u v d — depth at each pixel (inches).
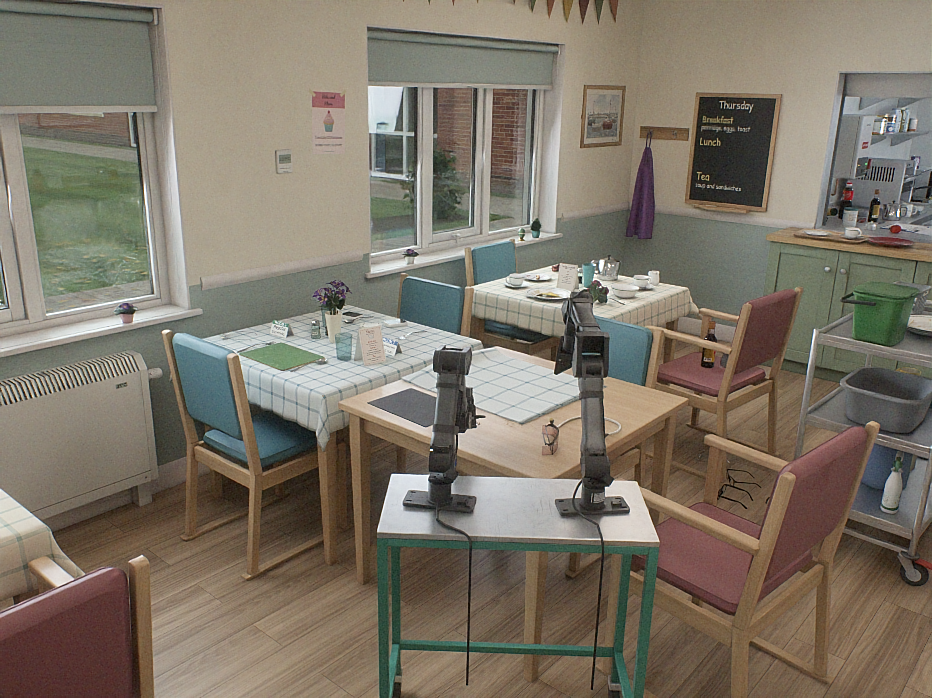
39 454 124.41
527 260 219.69
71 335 128.54
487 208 211.33
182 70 133.92
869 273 196.60
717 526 86.51
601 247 247.66
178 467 149.12
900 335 122.25
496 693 99.84
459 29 180.93
